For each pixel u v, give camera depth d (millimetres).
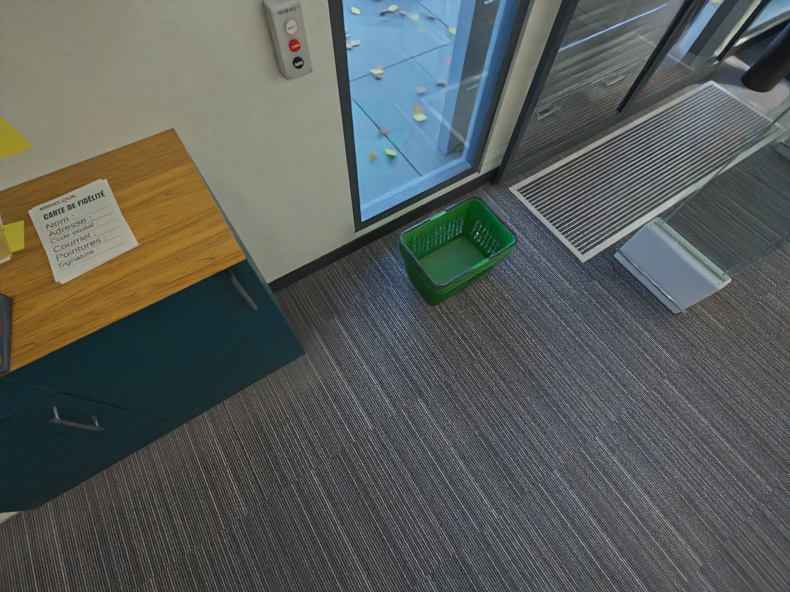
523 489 1363
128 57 742
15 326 660
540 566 1260
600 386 1540
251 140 1038
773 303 1733
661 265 1627
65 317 670
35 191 796
